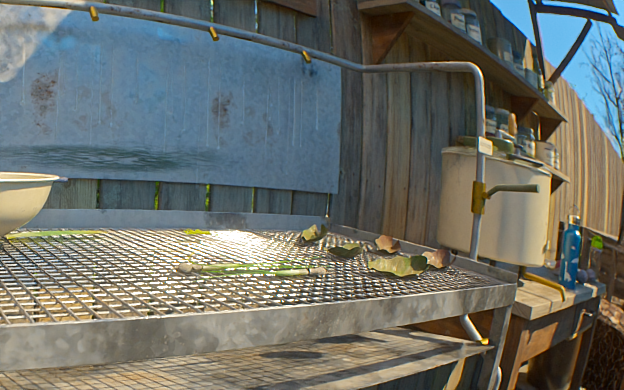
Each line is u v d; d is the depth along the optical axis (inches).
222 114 43.88
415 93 51.10
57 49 38.66
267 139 45.75
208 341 19.09
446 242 41.81
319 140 47.56
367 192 51.48
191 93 42.61
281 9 43.57
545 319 33.37
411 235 55.35
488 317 34.73
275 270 27.97
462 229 39.21
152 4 40.18
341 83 47.36
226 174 45.30
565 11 47.48
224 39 42.29
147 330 18.22
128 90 41.04
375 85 48.89
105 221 41.07
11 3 33.11
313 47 45.53
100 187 42.95
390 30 43.96
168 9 40.61
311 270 26.50
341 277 26.77
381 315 21.92
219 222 44.02
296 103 45.85
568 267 36.62
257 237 40.42
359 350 30.98
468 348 28.39
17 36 37.55
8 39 37.43
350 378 24.81
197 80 42.49
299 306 20.10
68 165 41.13
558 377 54.79
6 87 38.32
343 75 47.23
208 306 20.42
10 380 27.28
